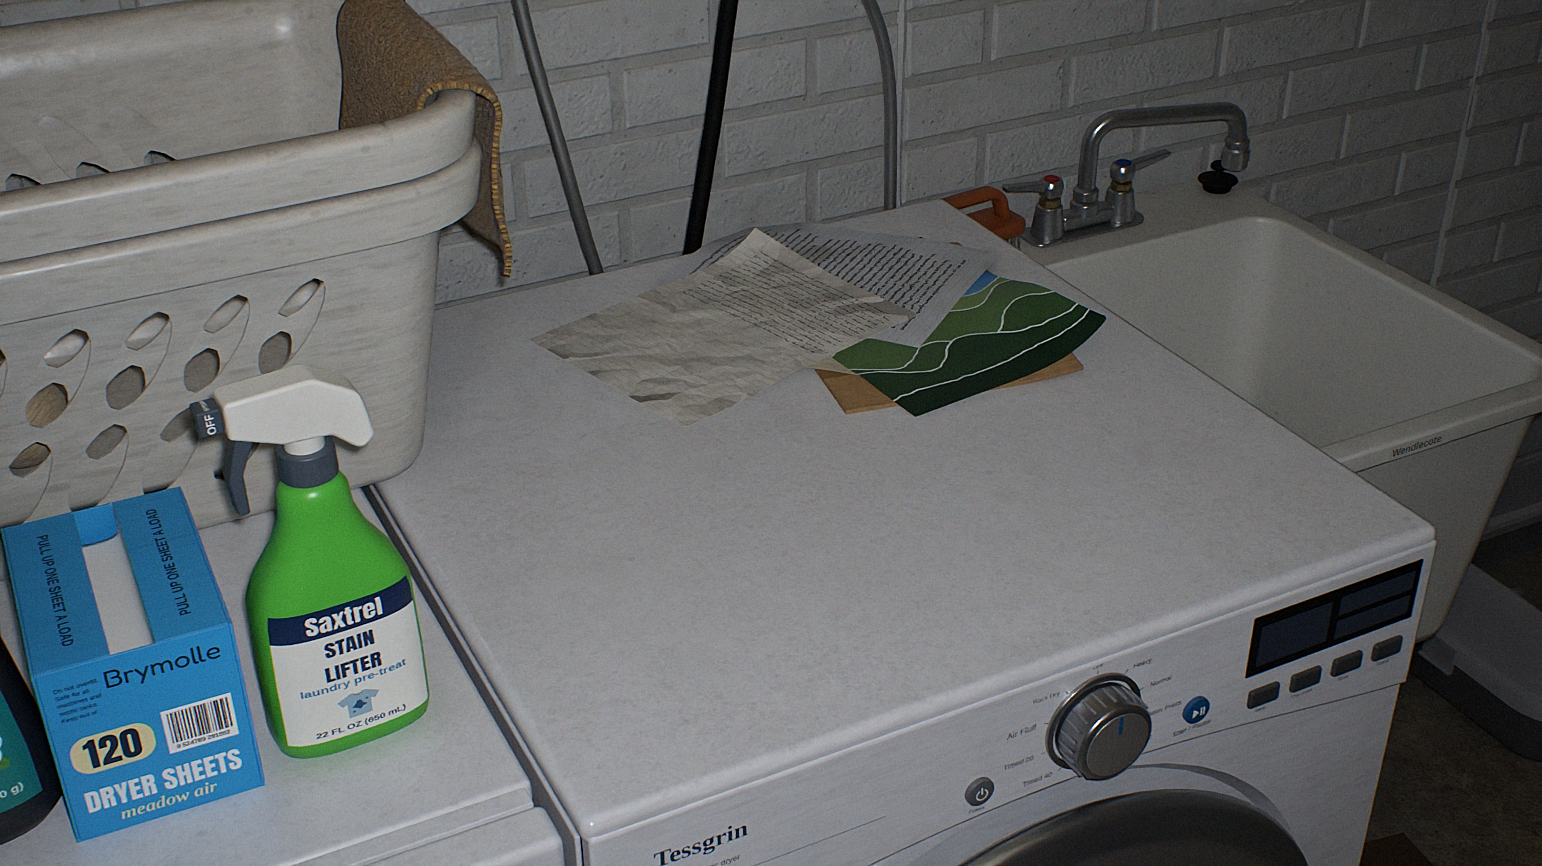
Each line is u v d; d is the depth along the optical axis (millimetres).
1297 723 1342
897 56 1953
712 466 1383
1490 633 2506
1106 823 1229
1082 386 1489
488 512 1329
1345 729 1377
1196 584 1243
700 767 1082
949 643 1187
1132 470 1374
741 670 1163
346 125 1434
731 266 1689
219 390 980
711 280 1665
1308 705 1327
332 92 1450
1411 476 1745
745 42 1860
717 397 1476
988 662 1169
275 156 1134
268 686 1061
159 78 1406
